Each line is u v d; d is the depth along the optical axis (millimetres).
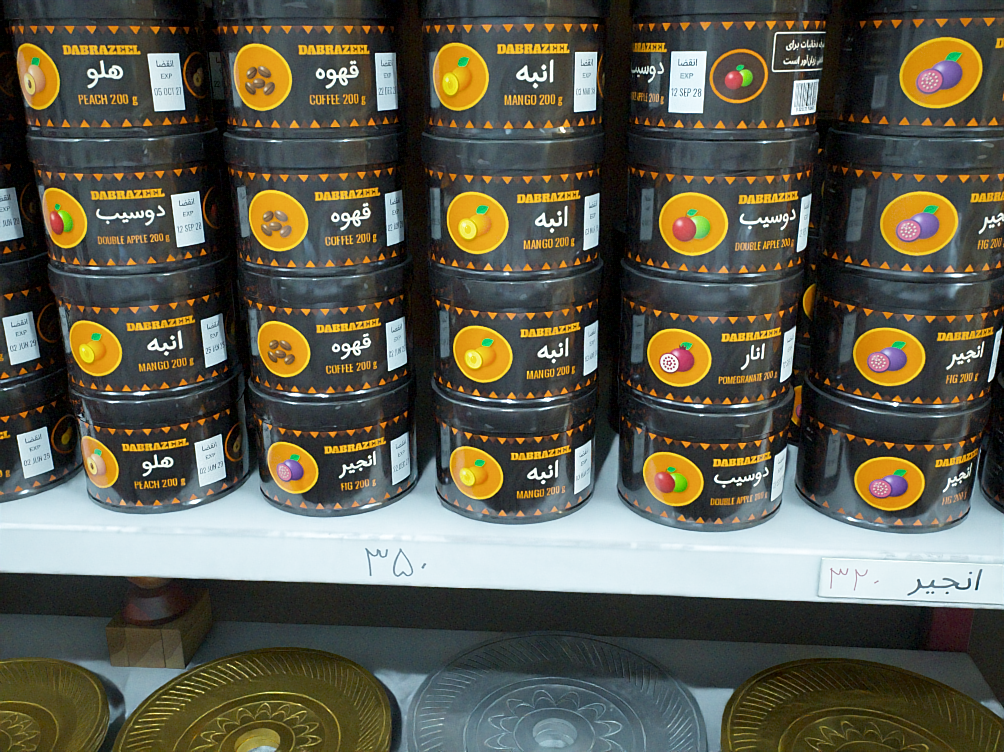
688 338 428
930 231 408
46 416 496
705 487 449
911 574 438
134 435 463
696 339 426
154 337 450
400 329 465
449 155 414
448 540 453
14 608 850
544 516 465
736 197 404
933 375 429
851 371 444
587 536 453
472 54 397
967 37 383
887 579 440
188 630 752
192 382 466
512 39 391
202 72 445
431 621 821
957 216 404
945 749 644
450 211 424
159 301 447
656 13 395
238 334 550
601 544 448
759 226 410
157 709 666
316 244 428
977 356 431
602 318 716
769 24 382
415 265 714
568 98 405
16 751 649
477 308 433
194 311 458
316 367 447
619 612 804
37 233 481
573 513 475
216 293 469
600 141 426
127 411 458
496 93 399
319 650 722
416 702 660
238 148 424
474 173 412
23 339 477
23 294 474
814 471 474
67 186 427
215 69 503
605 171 680
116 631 741
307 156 414
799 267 432
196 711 677
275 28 400
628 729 653
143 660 748
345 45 406
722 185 403
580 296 437
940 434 436
